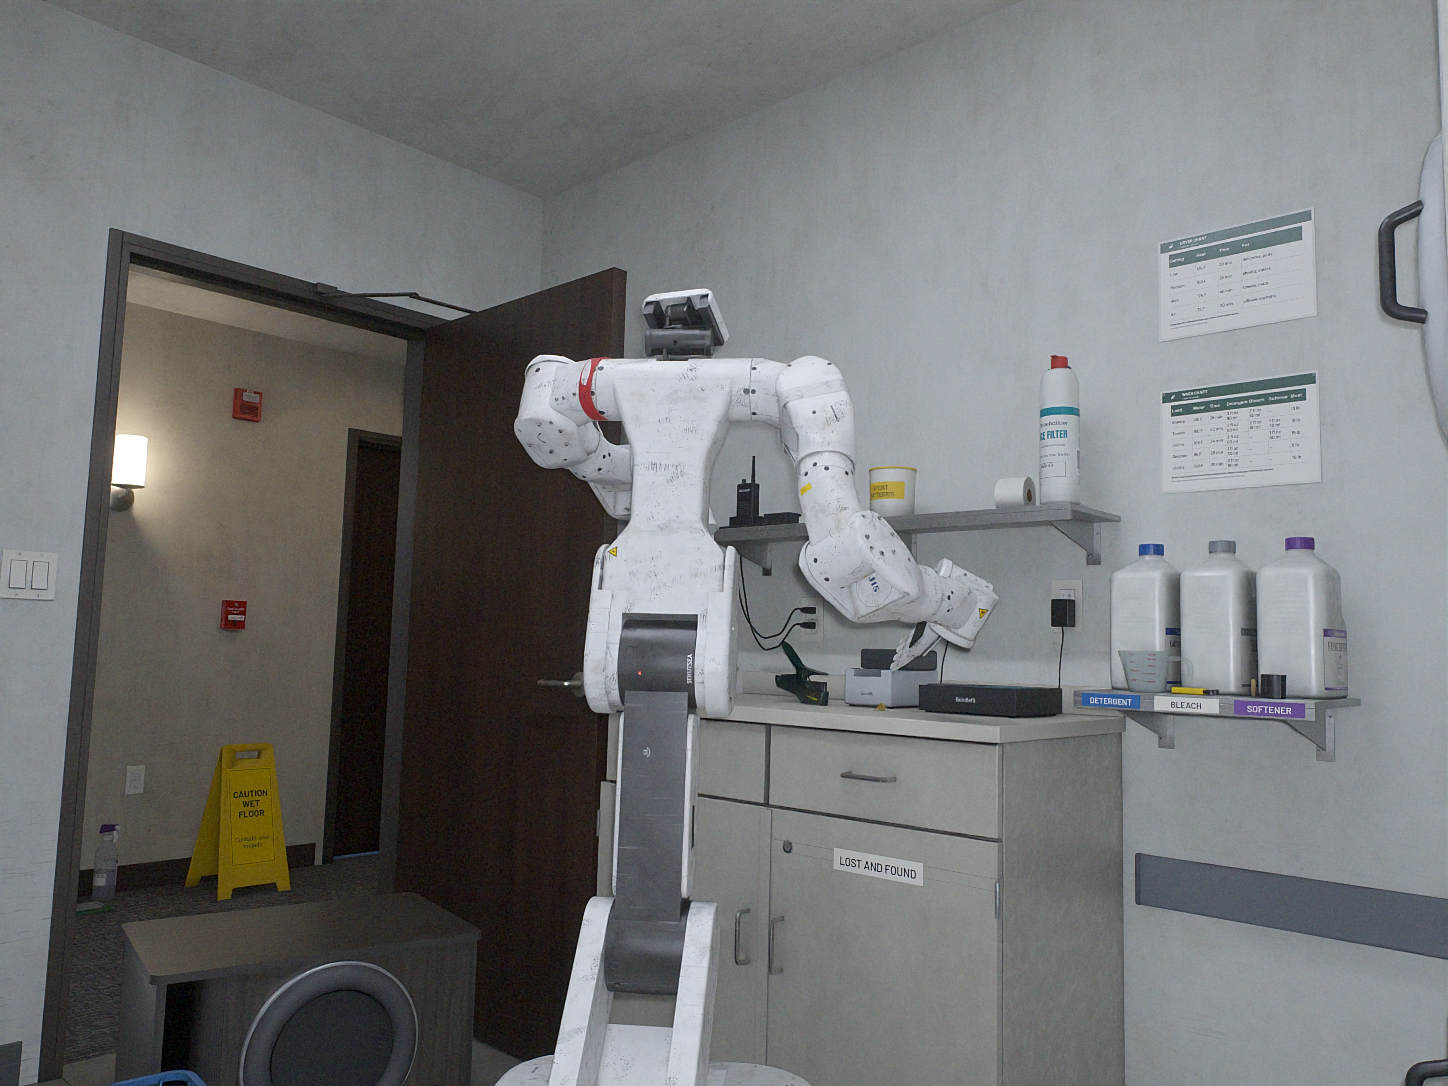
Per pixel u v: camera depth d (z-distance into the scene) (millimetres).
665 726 1637
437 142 3404
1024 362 2497
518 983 2815
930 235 2704
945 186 2687
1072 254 2441
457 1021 2450
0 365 2592
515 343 3079
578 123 3255
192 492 4787
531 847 2829
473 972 2479
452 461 3245
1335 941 1972
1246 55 2220
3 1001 2538
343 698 5354
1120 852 2230
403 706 3371
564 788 2760
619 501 2130
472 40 2820
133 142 2834
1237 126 2220
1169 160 2309
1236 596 1977
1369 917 1922
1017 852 1919
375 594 5505
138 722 4583
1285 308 2123
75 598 2686
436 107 3180
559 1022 2693
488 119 3245
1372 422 2006
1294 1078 1996
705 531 1694
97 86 2777
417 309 3428
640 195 3466
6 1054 2527
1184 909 2134
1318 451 2061
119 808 4515
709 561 1678
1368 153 2051
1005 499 2319
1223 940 2099
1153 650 2064
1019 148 2556
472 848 3004
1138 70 2374
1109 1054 2150
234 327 4956
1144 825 2220
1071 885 2064
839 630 2784
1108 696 1998
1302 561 1928
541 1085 1698
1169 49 2331
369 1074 2315
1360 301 2037
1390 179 2022
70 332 2706
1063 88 2493
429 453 3336
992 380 2549
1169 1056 2147
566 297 2937
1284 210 2143
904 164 2777
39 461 2643
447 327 3330
